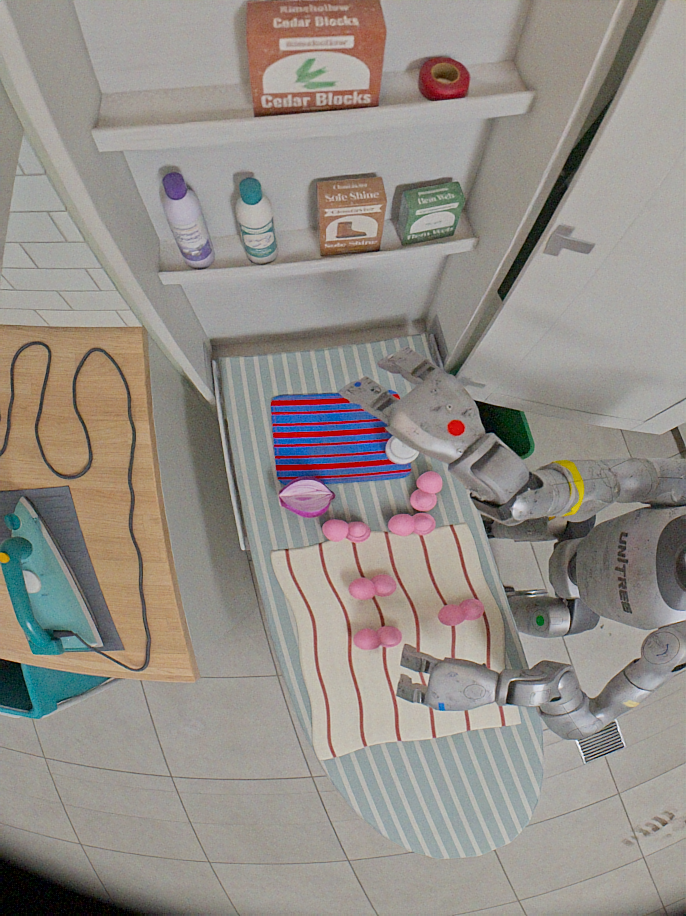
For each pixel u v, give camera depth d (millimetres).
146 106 522
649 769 604
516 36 604
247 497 713
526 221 629
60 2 416
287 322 968
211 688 827
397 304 1004
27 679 413
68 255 706
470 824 257
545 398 909
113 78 517
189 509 825
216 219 704
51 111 376
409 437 492
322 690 468
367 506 731
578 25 491
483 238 745
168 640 487
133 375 827
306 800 540
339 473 766
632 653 988
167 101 530
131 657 444
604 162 496
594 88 493
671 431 1603
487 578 646
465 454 486
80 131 442
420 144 688
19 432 689
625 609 509
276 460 768
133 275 541
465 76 573
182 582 610
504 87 596
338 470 770
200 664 886
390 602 605
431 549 682
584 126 769
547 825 460
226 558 958
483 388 932
